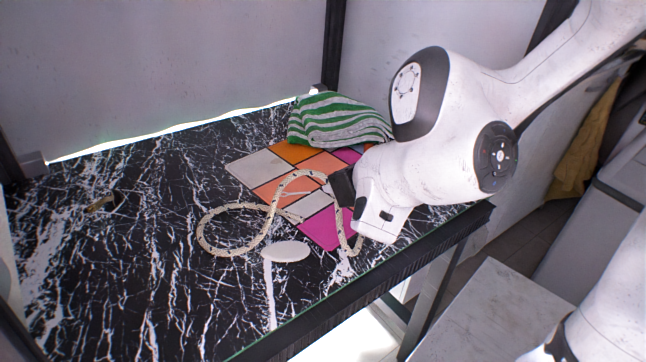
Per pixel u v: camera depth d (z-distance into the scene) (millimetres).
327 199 755
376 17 962
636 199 1116
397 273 628
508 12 706
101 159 814
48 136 771
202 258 617
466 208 770
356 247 642
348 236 676
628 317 396
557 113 1315
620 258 425
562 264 1374
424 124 387
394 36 930
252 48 951
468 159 348
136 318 524
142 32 781
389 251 658
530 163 1432
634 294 405
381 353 1334
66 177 758
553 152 1548
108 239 635
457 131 362
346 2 1026
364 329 1403
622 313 401
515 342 613
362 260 637
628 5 302
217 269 601
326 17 1028
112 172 781
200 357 487
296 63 1072
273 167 831
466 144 350
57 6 683
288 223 696
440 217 740
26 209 679
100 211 687
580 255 1306
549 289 1446
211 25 861
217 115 994
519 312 660
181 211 702
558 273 1396
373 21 972
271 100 1076
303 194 763
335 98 990
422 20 847
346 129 917
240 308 548
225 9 870
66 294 547
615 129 2308
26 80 701
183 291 564
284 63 1044
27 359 299
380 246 666
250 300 560
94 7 712
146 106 864
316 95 996
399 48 927
